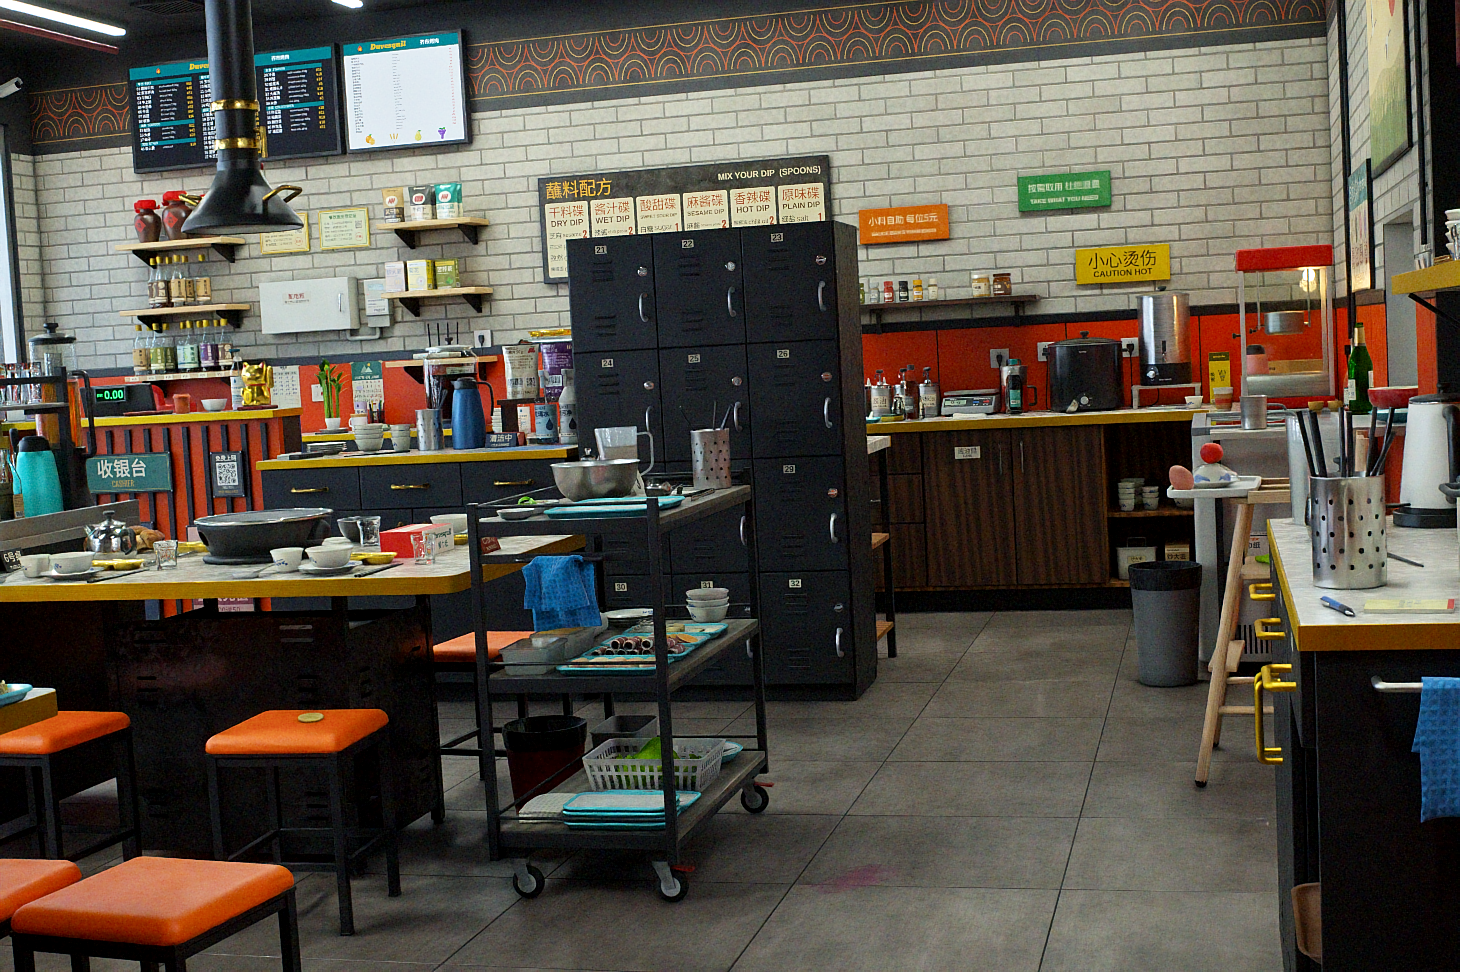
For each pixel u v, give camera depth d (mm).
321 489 6535
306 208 9325
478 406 6715
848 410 6180
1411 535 2987
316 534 4553
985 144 8440
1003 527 7942
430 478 6457
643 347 6227
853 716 5948
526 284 9066
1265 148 8131
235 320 9460
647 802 4141
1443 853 2172
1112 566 8140
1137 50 8232
